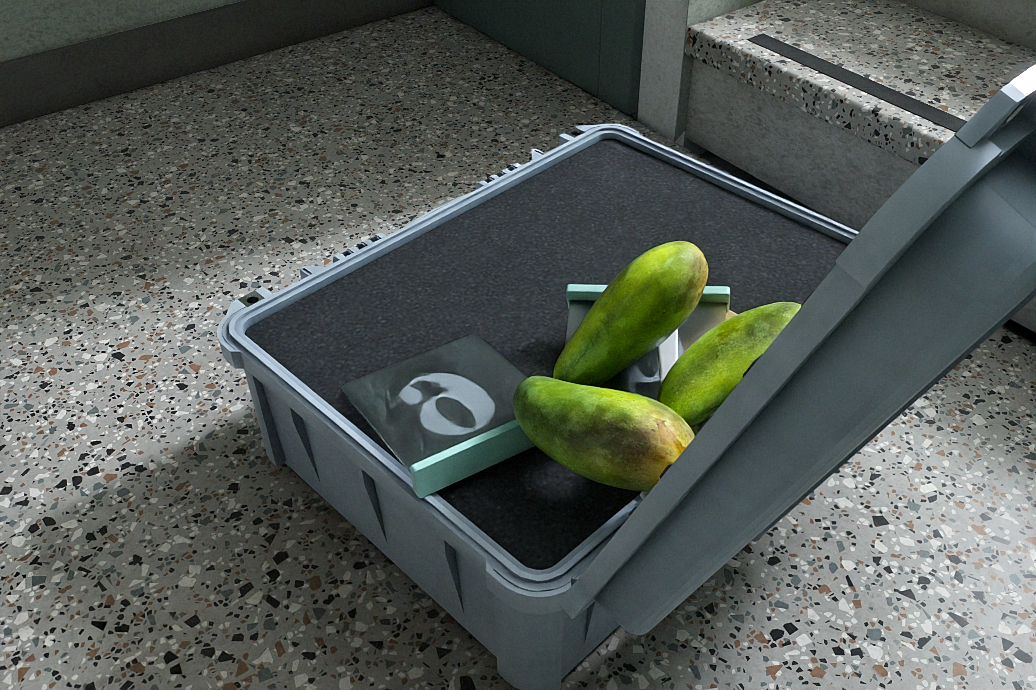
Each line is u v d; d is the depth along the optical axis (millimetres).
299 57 1617
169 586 825
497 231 950
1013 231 299
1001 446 934
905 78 1152
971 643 774
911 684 748
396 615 800
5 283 1152
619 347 712
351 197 1287
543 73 1560
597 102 1482
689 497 465
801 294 868
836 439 379
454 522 666
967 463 918
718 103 1313
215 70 1583
